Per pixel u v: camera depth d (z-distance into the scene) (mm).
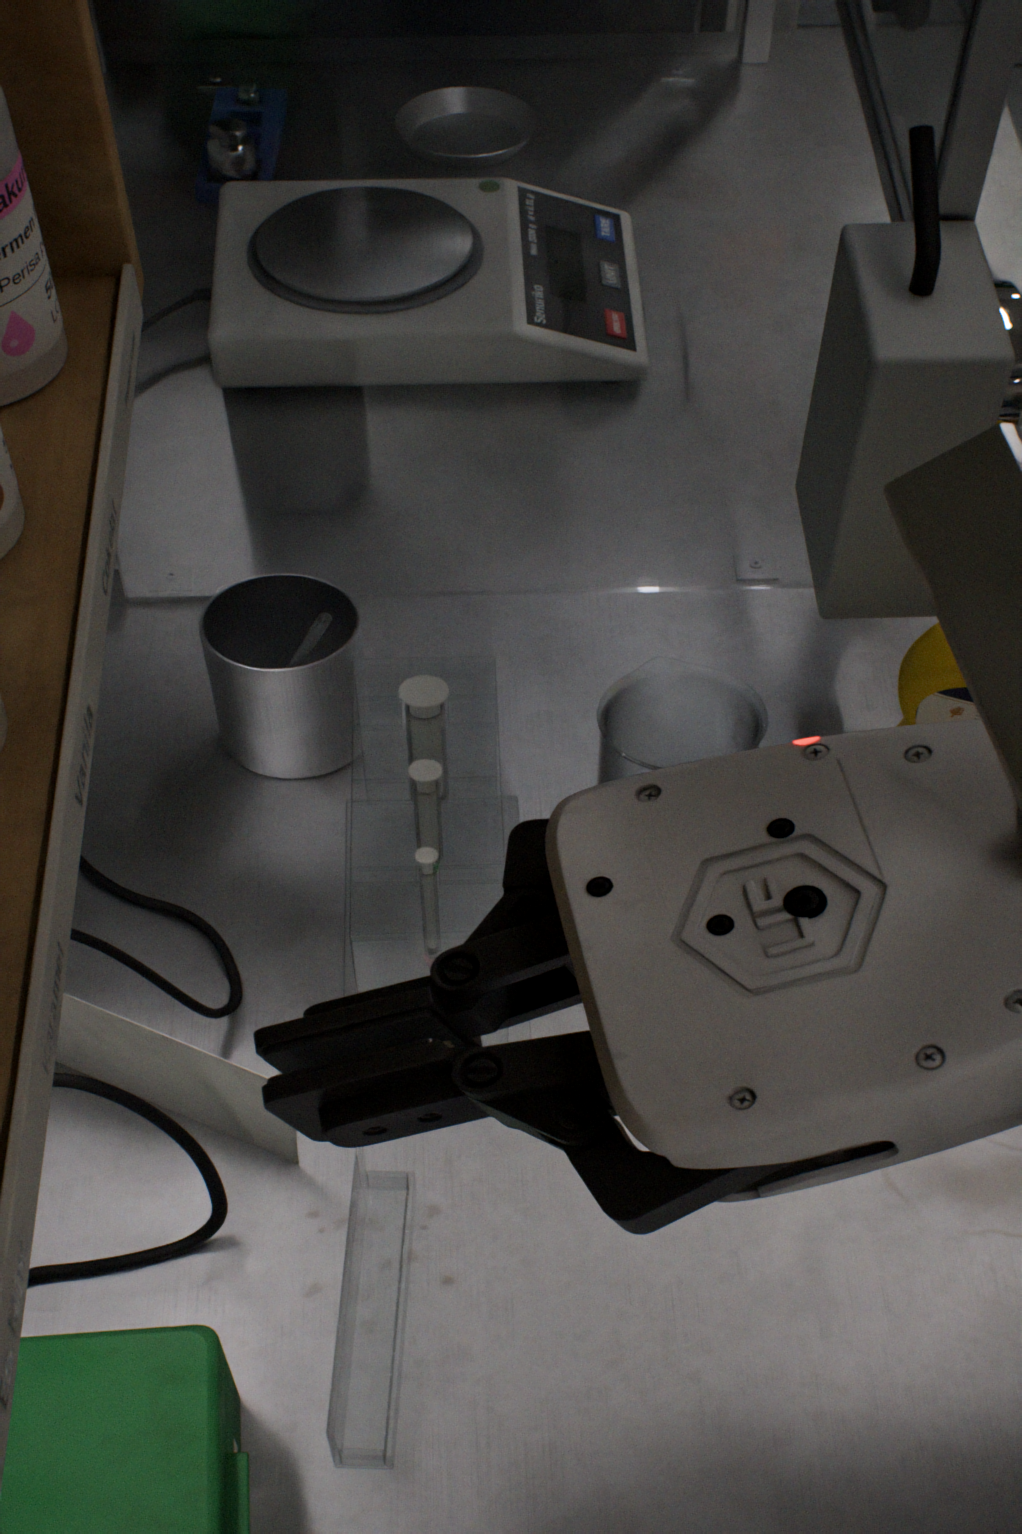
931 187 873
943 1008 408
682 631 1136
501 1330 875
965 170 900
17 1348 566
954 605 353
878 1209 911
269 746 1044
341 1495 831
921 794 435
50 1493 749
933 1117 412
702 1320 878
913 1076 404
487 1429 848
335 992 984
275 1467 838
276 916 1013
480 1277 890
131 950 1000
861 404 886
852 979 416
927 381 870
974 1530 822
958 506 361
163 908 1010
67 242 827
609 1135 437
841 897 427
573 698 1105
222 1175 922
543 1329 875
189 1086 913
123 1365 780
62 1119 941
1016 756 335
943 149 898
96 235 824
